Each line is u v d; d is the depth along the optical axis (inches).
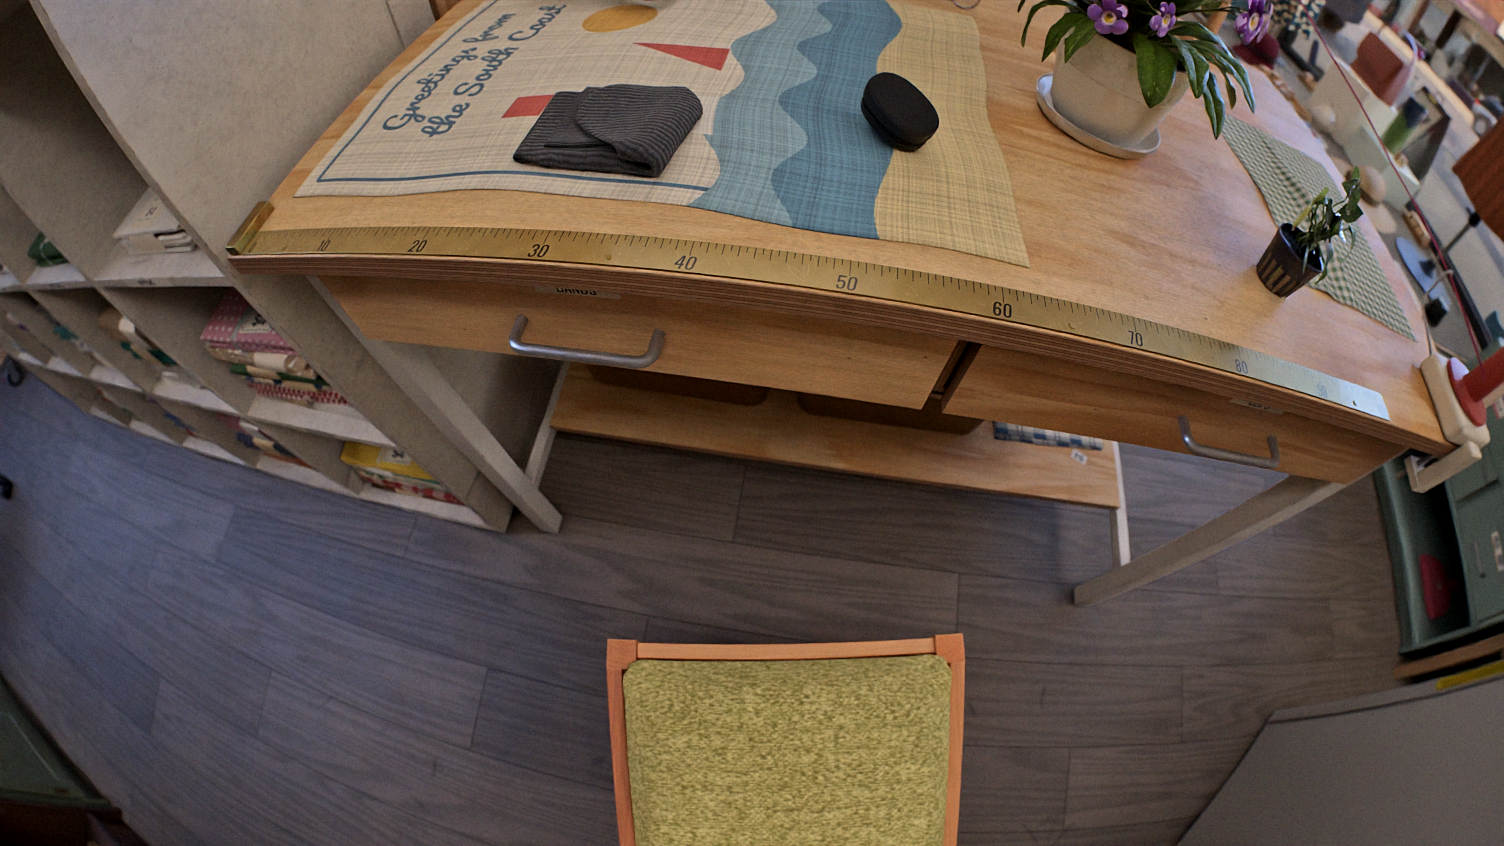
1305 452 16.78
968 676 42.09
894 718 23.56
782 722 23.27
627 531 47.12
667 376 40.58
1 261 15.18
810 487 49.19
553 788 37.63
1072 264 14.24
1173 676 41.28
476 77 18.44
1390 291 15.49
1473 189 30.78
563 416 42.58
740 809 21.39
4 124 8.37
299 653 40.58
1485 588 28.36
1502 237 28.42
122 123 9.21
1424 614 38.55
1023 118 17.57
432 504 44.82
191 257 16.82
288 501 47.03
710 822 21.17
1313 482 20.55
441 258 13.95
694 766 22.40
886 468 41.16
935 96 17.76
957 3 22.46
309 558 44.62
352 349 24.18
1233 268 14.81
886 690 24.47
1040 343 13.53
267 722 37.32
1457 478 35.04
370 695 39.66
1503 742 11.30
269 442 40.60
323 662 40.48
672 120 15.16
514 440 44.41
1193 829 33.87
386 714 39.09
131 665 37.15
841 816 21.25
